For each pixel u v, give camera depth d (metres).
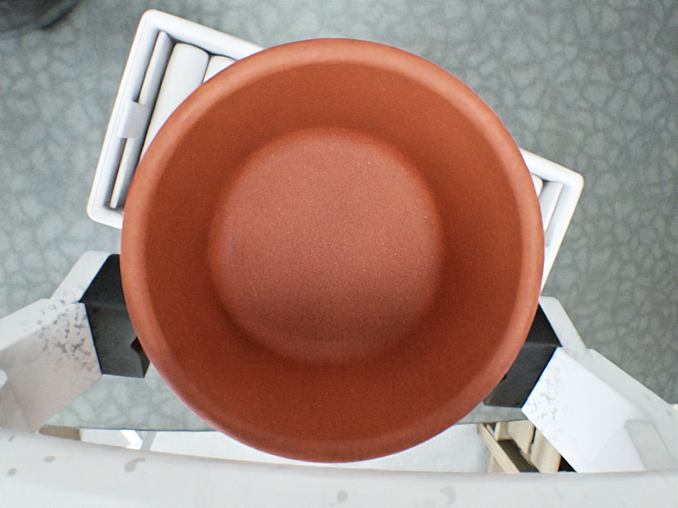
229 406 0.076
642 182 0.213
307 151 0.103
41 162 0.176
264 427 0.076
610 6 0.193
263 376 0.091
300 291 0.105
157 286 0.075
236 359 0.089
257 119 0.085
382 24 0.183
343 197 0.104
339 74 0.076
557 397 0.083
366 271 0.106
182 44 0.154
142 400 0.203
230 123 0.080
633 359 0.234
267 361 0.097
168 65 0.157
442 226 0.103
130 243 0.070
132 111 0.141
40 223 0.181
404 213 0.105
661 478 0.050
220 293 0.101
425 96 0.076
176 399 0.205
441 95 0.074
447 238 0.102
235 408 0.076
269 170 0.102
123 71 0.174
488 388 0.076
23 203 0.179
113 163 0.150
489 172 0.079
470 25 0.188
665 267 0.225
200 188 0.087
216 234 0.101
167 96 0.156
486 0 0.186
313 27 0.180
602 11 0.193
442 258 0.104
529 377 0.086
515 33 0.191
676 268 0.226
